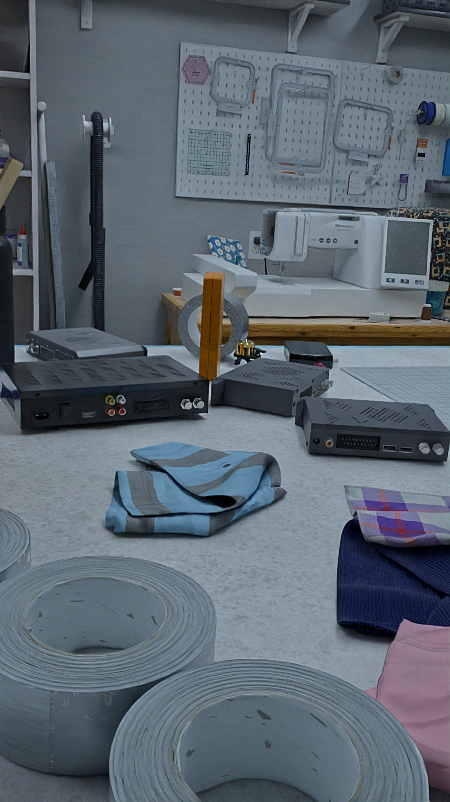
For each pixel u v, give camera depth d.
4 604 0.407
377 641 0.479
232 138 2.876
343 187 3.050
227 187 2.925
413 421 0.831
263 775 0.359
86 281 2.737
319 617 0.502
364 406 0.879
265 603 0.515
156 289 2.986
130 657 0.368
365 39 2.924
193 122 2.821
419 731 0.391
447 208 3.201
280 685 0.354
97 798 0.343
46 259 2.600
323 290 2.547
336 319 2.570
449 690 0.414
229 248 2.944
